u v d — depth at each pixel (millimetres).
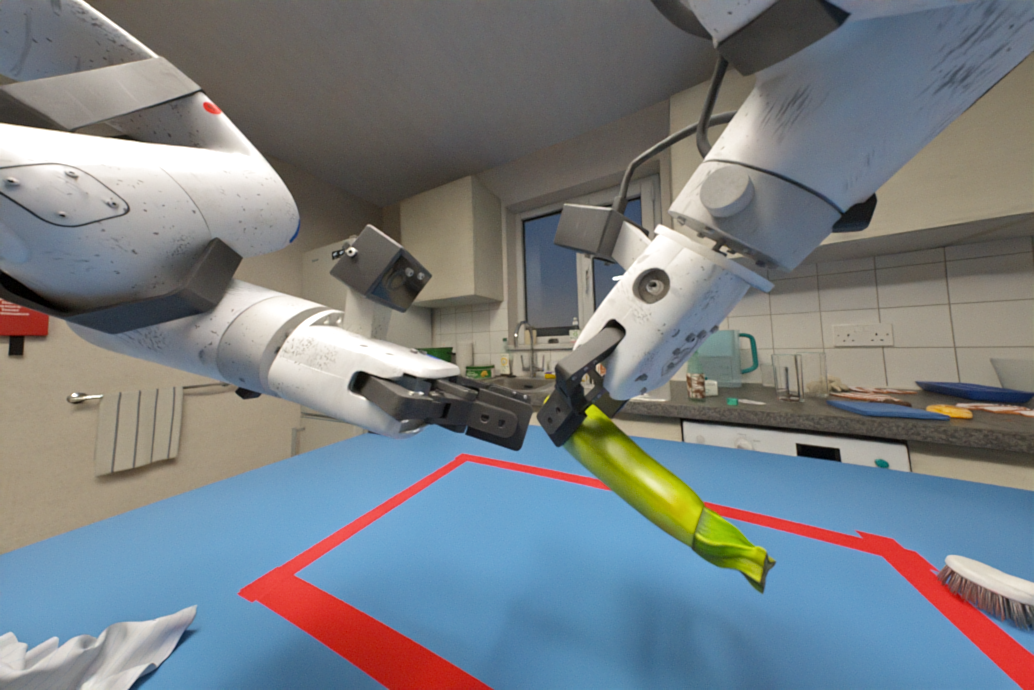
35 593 397
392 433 172
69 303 175
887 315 1106
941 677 263
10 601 390
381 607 321
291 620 316
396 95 1403
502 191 1912
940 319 1055
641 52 1240
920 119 117
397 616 310
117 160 166
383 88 1368
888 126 117
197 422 1493
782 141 129
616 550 388
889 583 347
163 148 190
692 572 353
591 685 245
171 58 1271
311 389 175
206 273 189
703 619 297
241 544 443
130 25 1166
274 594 349
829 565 368
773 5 102
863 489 544
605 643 275
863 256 1120
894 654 276
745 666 260
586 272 1701
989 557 396
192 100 216
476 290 1612
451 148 1761
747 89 1059
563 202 1843
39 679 258
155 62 203
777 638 282
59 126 166
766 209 134
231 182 206
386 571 369
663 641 277
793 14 100
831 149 122
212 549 438
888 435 689
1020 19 105
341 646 285
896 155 123
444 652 273
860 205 133
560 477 594
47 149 150
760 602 317
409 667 263
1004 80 828
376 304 219
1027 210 800
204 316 192
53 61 199
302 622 312
